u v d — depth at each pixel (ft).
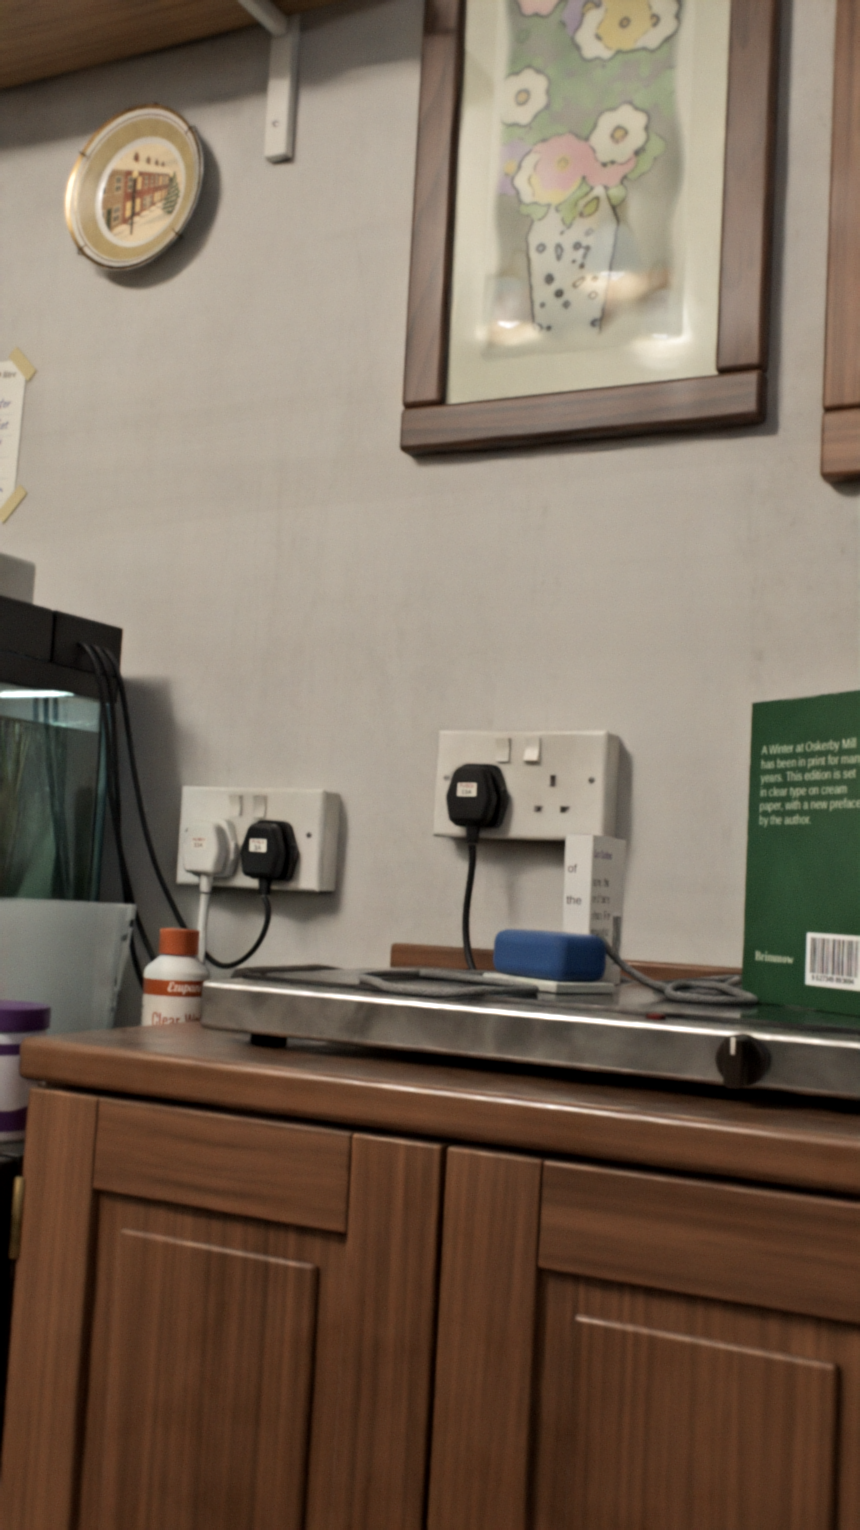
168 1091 2.640
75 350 4.850
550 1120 2.313
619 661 3.902
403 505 4.240
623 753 3.874
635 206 3.960
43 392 4.895
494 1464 2.311
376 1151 2.453
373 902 4.166
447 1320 2.369
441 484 4.191
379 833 4.177
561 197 4.062
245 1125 2.571
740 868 3.707
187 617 4.547
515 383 4.074
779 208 3.819
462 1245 2.369
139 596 4.638
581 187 4.037
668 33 3.963
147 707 4.584
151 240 4.681
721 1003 2.785
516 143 4.140
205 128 4.691
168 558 4.601
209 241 4.642
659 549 3.881
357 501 4.311
